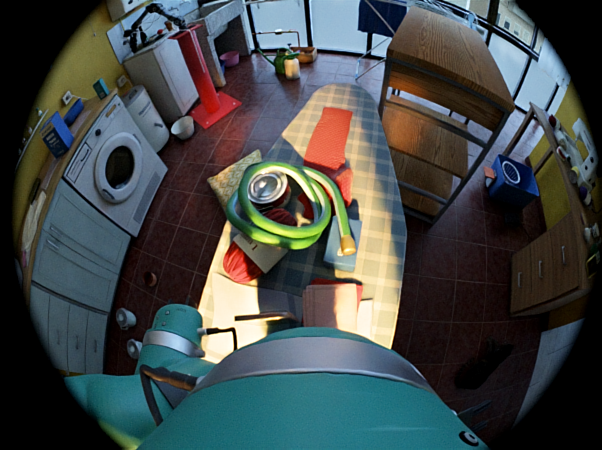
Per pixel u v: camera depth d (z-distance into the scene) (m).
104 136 0.997
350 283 0.435
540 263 0.837
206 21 1.461
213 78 2.088
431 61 0.602
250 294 0.436
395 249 0.457
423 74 0.686
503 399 0.765
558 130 0.705
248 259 0.389
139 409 0.073
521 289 0.976
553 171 1.122
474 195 1.471
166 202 1.602
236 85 2.173
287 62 1.958
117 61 1.217
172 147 1.853
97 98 0.946
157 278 1.351
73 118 0.881
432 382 0.979
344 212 0.435
